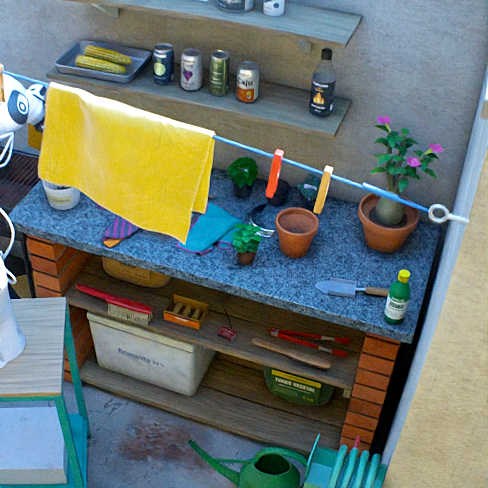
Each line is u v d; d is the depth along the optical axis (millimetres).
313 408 2892
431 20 2062
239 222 2414
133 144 1094
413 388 1425
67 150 1166
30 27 2552
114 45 2461
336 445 2766
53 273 2600
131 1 2132
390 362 2303
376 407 2459
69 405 2928
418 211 2341
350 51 2216
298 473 2581
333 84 2170
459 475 1390
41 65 2644
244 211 2496
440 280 1665
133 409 2934
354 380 2454
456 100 2192
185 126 1062
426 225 2486
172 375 2852
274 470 2703
